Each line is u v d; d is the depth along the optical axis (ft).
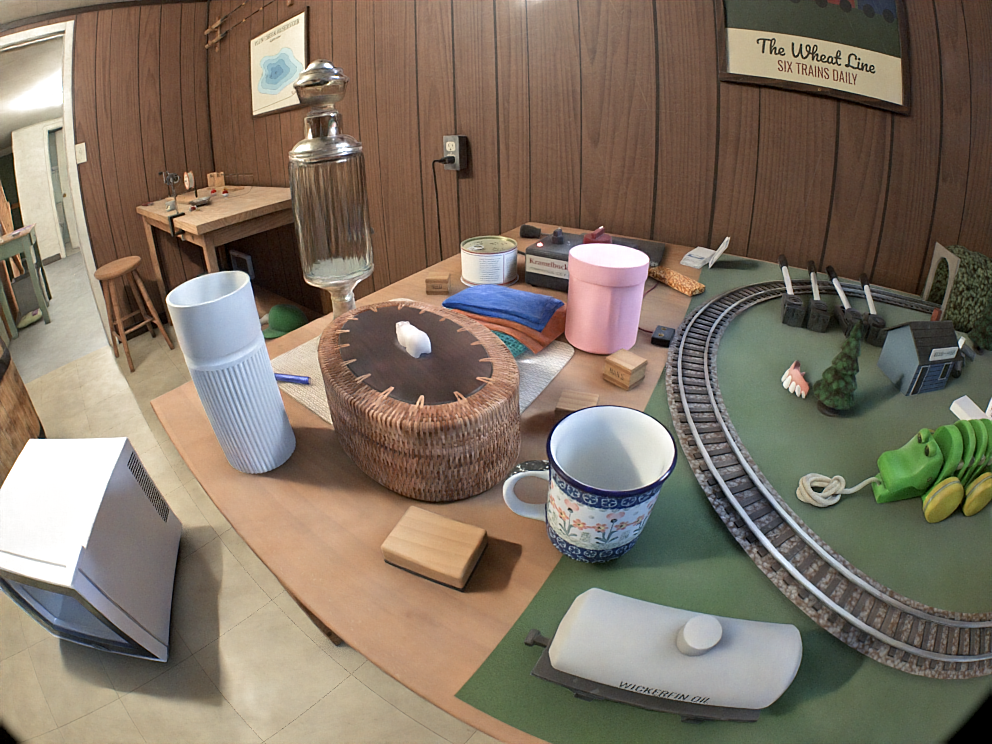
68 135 4.761
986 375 0.987
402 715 1.697
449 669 0.585
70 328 6.908
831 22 1.898
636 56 2.937
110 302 6.219
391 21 4.127
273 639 2.150
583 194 3.616
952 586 0.315
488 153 4.021
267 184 6.595
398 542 0.841
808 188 2.483
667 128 3.010
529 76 3.516
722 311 2.009
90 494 1.857
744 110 2.602
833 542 0.684
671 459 0.749
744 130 2.655
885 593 0.445
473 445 1.014
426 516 0.921
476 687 0.542
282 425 1.166
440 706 0.499
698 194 3.038
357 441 1.093
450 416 0.980
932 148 1.692
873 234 2.226
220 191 6.701
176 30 6.106
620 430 0.929
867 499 0.762
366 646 0.624
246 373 1.024
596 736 0.405
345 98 4.892
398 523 0.898
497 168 4.020
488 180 4.121
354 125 4.941
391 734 1.528
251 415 1.048
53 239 12.837
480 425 0.997
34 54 4.591
